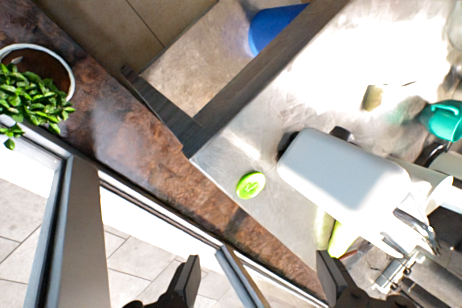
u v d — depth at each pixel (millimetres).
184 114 370
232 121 281
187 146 296
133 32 903
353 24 314
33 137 555
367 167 240
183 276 144
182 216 935
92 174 611
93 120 640
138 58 949
